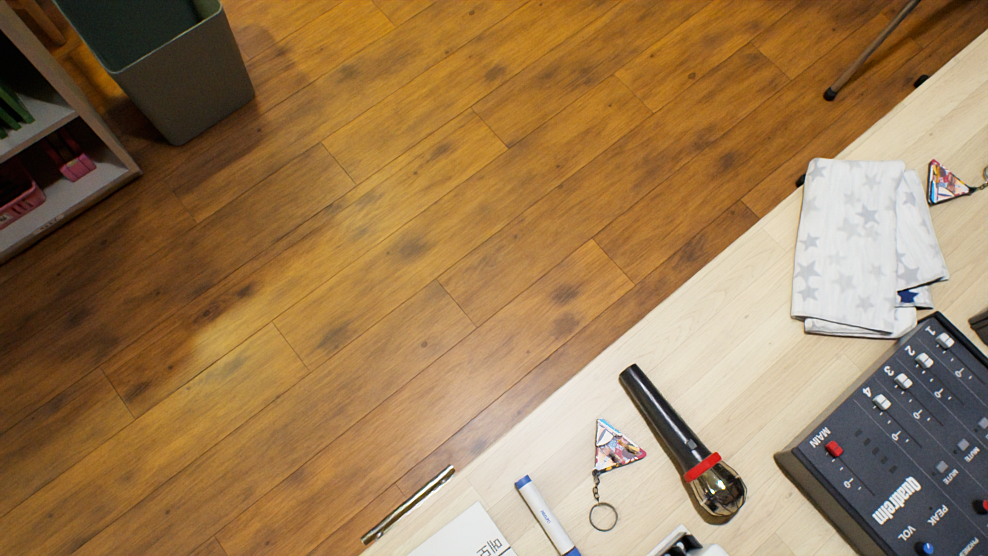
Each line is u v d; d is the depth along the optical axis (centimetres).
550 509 78.4
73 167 159.7
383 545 77.9
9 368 156.7
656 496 80.2
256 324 161.3
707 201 173.8
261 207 170.2
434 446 154.0
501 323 162.9
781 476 81.3
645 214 172.3
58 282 163.1
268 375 157.8
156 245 166.5
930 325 82.1
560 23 188.8
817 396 84.3
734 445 82.2
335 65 182.9
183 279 164.1
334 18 187.4
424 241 168.6
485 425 155.7
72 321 160.4
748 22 190.5
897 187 89.3
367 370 158.7
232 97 172.8
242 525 148.0
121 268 164.5
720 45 188.0
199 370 157.7
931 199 91.5
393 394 157.2
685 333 86.2
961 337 81.4
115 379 156.6
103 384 156.2
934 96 97.6
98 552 145.6
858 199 88.7
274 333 160.8
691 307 87.3
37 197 158.3
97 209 168.9
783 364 85.4
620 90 182.9
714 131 179.9
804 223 89.4
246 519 148.3
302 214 169.9
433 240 168.7
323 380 157.8
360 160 174.7
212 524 147.9
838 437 77.8
